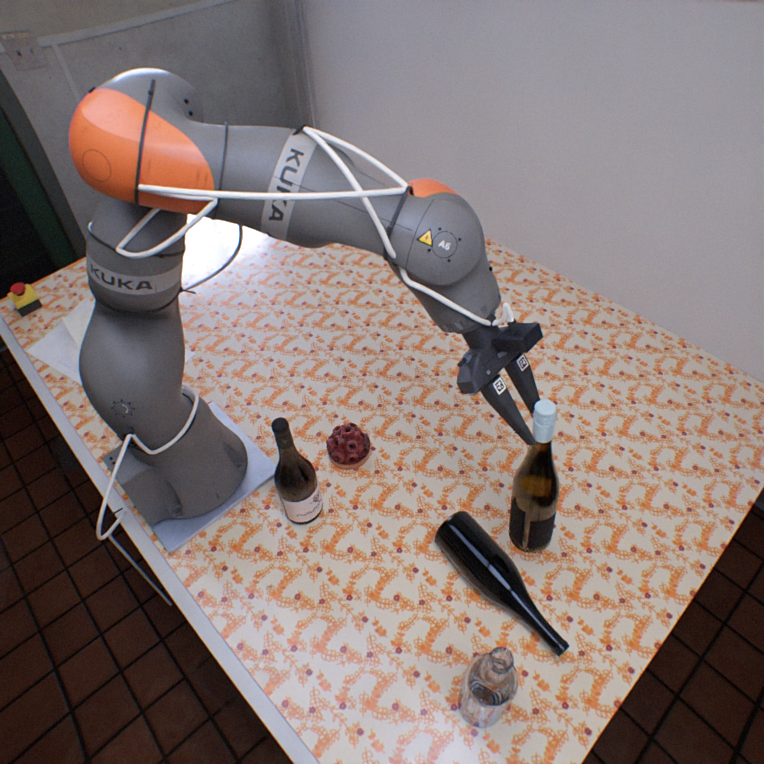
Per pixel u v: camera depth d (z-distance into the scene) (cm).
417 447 127.6
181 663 172.9
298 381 142.2
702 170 121.6
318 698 93.2
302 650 98.8
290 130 68.7
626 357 144.9
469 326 74.4
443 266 67.1
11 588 189.9
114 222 74.8
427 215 65.4
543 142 148.4
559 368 142.9
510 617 101.8
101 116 60.0
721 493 117.3
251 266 175.5
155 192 62.6
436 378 141.7
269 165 65.5
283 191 66.3
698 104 114.6
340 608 103.7
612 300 159.7
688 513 114.5
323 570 108.8
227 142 64.1
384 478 122.3
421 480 121.7
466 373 75.9
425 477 122.2
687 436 127.6
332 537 113.4
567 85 134.4
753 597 181.5
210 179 64.3
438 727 89.7
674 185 128.4
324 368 145.1
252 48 278.9
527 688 93.4
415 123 179.0
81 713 163.7
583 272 161.9
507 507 116.9
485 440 128.4
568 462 123.9
